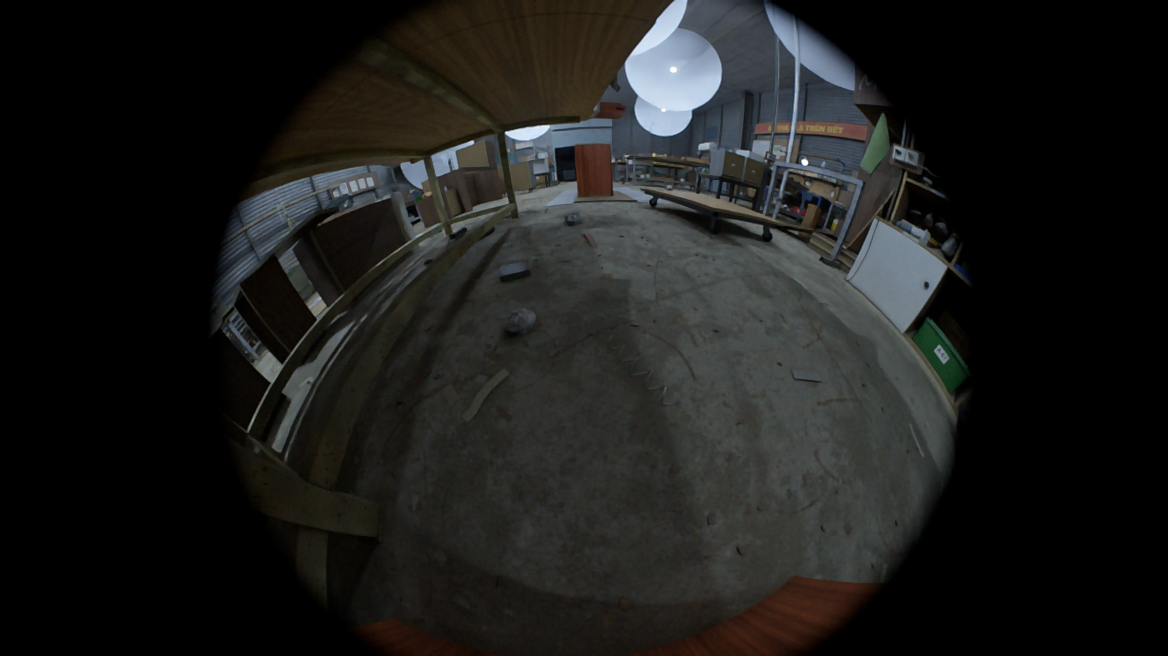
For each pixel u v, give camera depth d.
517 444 0.226
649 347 0.333
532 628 0.069
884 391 0.177
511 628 0.065
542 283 0.503
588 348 0.337
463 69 0.182
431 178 0.895
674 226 0.920
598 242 0.715
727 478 0.177
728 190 5.084
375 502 0.132
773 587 0.065
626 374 0.297
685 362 0.306
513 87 0.371
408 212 4.127
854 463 0.124
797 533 0.101
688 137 6.947
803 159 2.296
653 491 0.181
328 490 0.071
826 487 0.124
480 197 3.441
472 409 0.257
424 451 0.206
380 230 0.707
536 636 0.062
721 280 0.499
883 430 0.127
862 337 0.308
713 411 0.243
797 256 0.774
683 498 0.171
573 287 0.479
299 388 0.243
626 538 0.147
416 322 0.426
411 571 0.086
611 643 0.058
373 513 0.114
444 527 0.140
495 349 0.343
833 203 1.837
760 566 0.091
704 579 0.100
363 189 2.314
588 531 0.155
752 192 4.125
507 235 0.913
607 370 0.304
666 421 0.241
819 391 0.230
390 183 3.166
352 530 0.071
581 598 0.100
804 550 0.081
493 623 0.066
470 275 0.590
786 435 0.196
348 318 0.514
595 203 1.531
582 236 0.782
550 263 0.592
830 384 0.234
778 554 0.093
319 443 0.084
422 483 0.174
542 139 7.241
